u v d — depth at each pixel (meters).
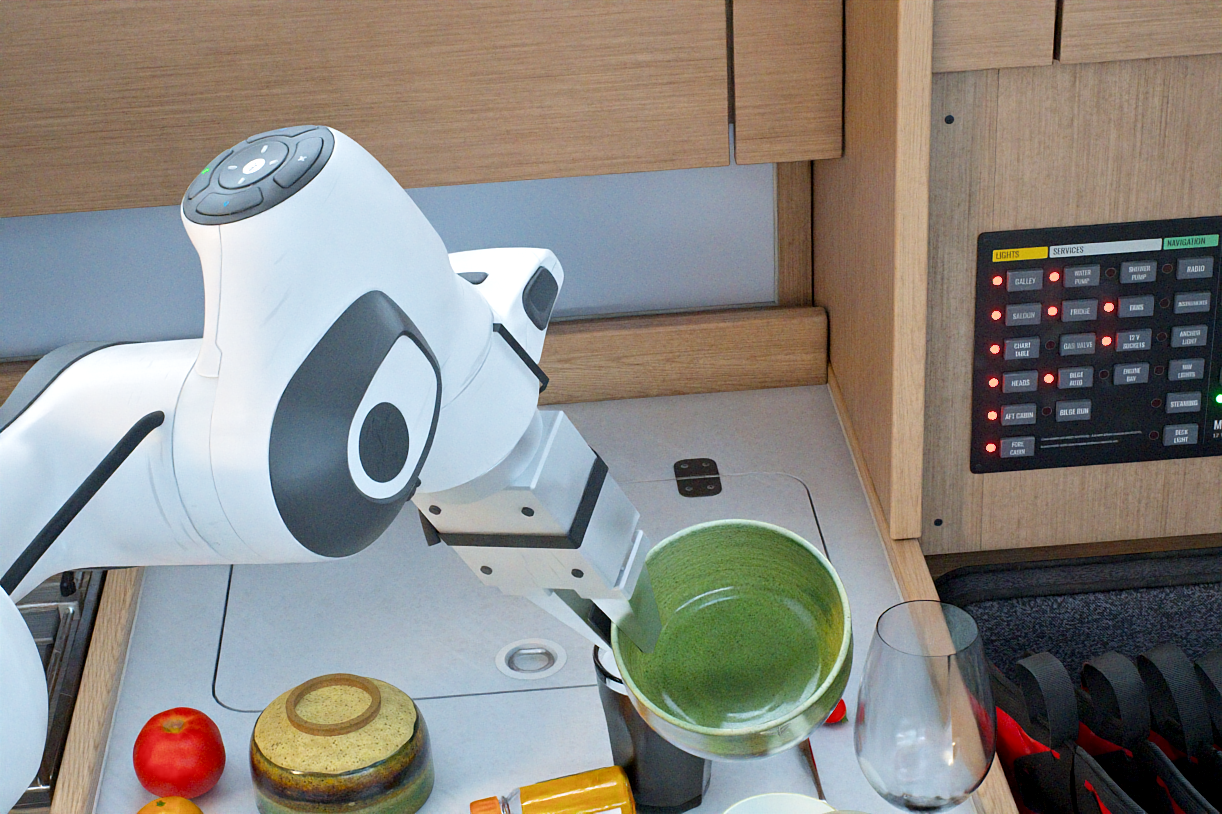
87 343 0.943
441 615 1.672
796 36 1.736
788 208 1.993
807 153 1.784
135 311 2.006
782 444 1.878
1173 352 1.659
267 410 0.853
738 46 1.737
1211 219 1.608
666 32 1.728
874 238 1.675
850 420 1.871
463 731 1.541
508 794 1.477
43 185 1.754
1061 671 1.368
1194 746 1.403
